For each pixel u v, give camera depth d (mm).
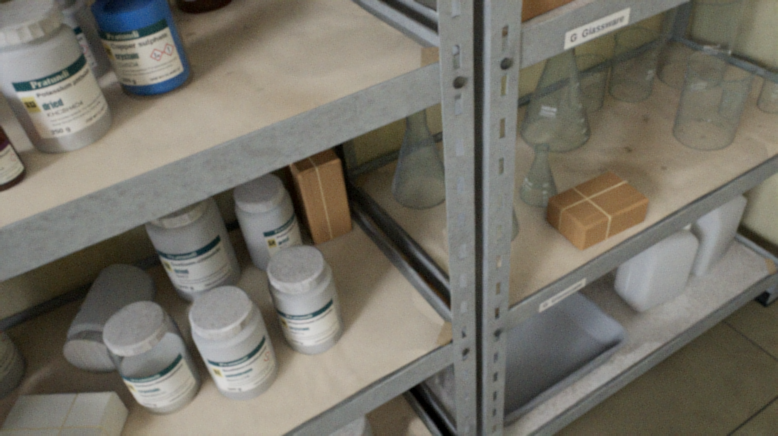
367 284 947
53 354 901
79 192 479
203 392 827
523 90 1301
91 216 466
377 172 1159
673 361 1401
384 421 1232
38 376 873
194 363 840
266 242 940
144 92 577
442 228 1026
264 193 914
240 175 515
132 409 818
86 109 516
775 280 1425
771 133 1136
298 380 827
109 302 853
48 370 880
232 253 952
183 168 484
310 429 767
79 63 502
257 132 502
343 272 971
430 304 906
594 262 922
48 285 971
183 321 926
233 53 641
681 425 1285
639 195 968
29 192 487
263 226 920
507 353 1323
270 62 618
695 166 1086
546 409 1219
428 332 867
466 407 950
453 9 568
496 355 1322
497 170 683
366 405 804
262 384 805
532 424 1198
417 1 670
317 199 965
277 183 930
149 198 483
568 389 1247
